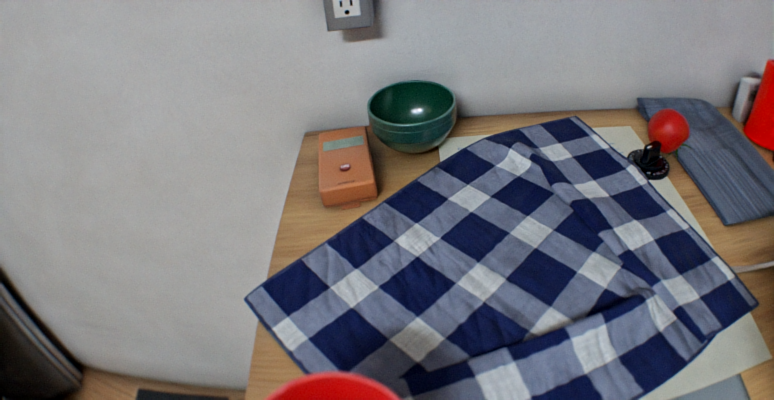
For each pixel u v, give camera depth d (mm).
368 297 416
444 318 395
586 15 588
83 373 1140
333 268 447
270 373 348
